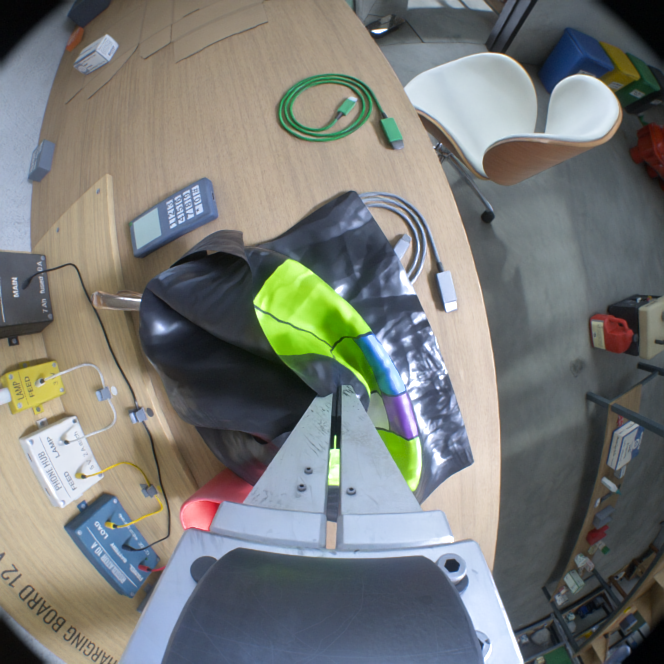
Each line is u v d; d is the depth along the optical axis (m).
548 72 0.674
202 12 0.183
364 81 0.204
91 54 0.163
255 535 0.051
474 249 1.001
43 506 0.193
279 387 0.160
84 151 0.238
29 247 0.276
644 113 0.613
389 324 0.240
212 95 0.217
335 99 0.211
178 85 0.216
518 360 1.054
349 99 0.205
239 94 0.216
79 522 0.227
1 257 0.173
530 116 0.494
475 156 0.551
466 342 0.240
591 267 0.938
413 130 0.211
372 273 0.232
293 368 0.146
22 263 0.211
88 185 0.247
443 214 0.224
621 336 0.772
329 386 0.141
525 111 0.492
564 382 1.044
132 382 0.268
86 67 0.187
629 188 0.805
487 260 1.003
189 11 0.181
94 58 0.176
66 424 0.269
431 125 0.481
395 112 0.209
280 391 0.160
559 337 1.016
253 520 0.055
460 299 0.235
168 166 0.236
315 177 0.228
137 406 0.269
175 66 0.209
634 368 0.977
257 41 0.199
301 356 0.163
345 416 0.115
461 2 0.686
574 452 1.094
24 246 0.264
